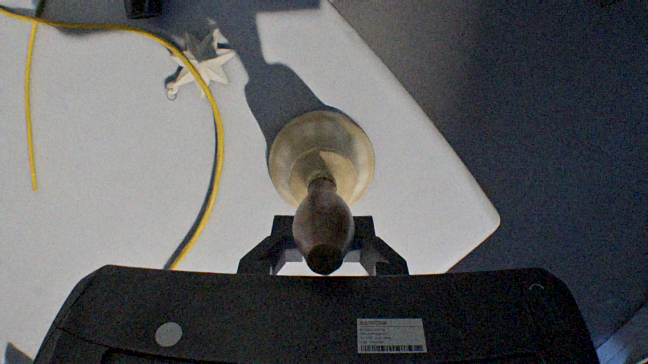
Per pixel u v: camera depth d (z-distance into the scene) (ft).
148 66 0.822
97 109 0.851
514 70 3.419
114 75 0.827
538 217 3.861
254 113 0.852
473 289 0.381
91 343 0.318
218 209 0.919
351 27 0.812
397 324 0.348
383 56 3.428
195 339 0.335
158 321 0.351
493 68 3.423
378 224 0.923
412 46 3.393
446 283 0.392
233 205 0.915
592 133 3.569
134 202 0.919
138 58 0.816
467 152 3.670
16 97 0.840
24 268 0.995
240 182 0.899
